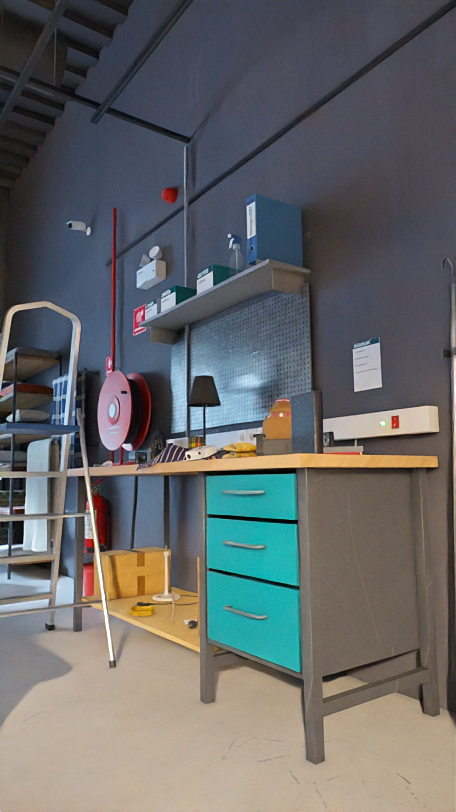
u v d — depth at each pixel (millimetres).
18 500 5740
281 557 1854
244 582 2003
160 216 4091
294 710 2081
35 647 2928
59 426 2810
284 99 3027
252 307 3104
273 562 1885
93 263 5072
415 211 2303
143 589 3304
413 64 2356
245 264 3221
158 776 1630
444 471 2127
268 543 1911
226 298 3138
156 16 4340
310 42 2885
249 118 3275
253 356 3071
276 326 2930
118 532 4335
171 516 3714
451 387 2068
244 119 3315
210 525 2193
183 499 3606
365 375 2459
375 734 1876
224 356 3292
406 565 2069
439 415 2158
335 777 1610
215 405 3102
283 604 1833
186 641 2341
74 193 5583
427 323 2226
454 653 2050
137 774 1643
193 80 3824
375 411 2407
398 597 2026
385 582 1996
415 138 2325
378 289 2434
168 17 2766
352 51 2643
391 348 2359
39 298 6295
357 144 2582
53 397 5436
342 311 2595
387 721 1975
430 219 2243
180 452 2563
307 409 1958
